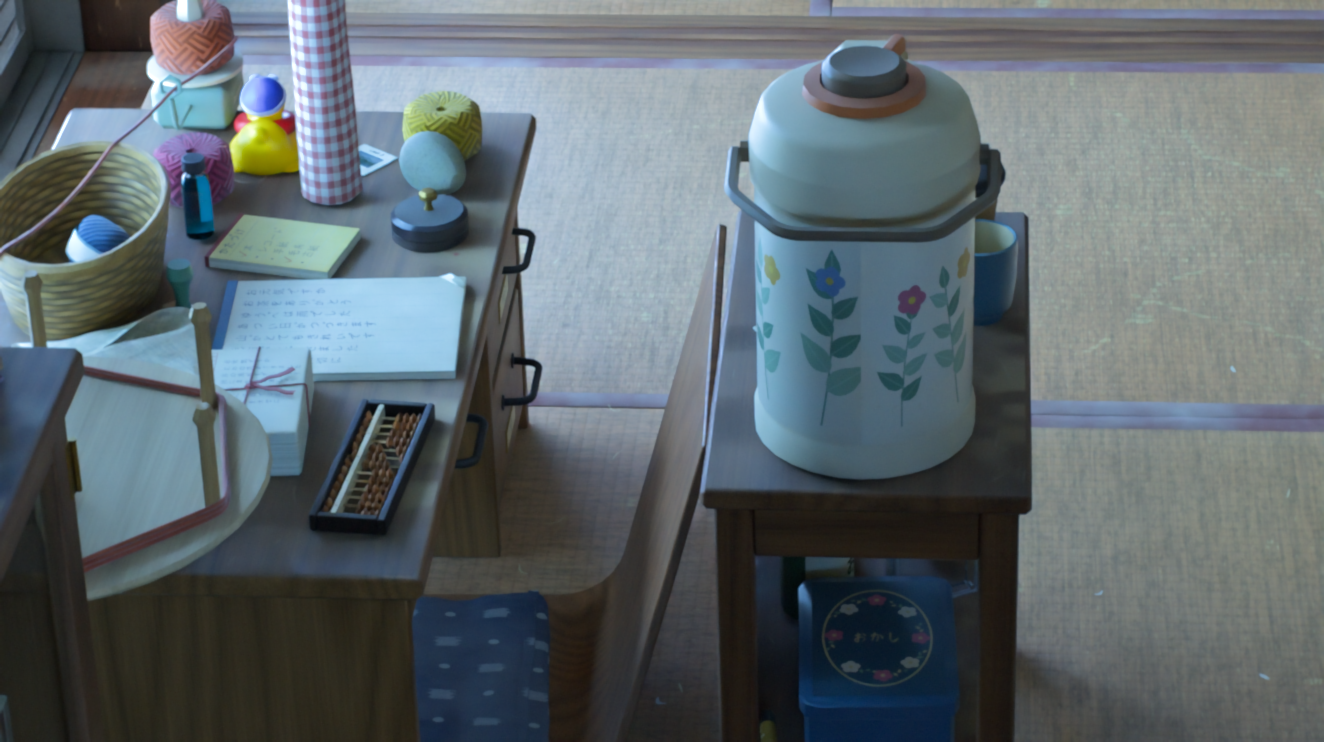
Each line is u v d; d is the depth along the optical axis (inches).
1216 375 158.37
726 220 172.13
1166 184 173.81
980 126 179.74
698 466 122.97
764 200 114.83
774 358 117.03
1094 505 149.67
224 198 145.23
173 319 135.62
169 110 148.84
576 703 137.52
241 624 124.29
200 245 141.89
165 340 133.46
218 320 135.98
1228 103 181.02
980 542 117.89
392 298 137.01
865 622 127.61
